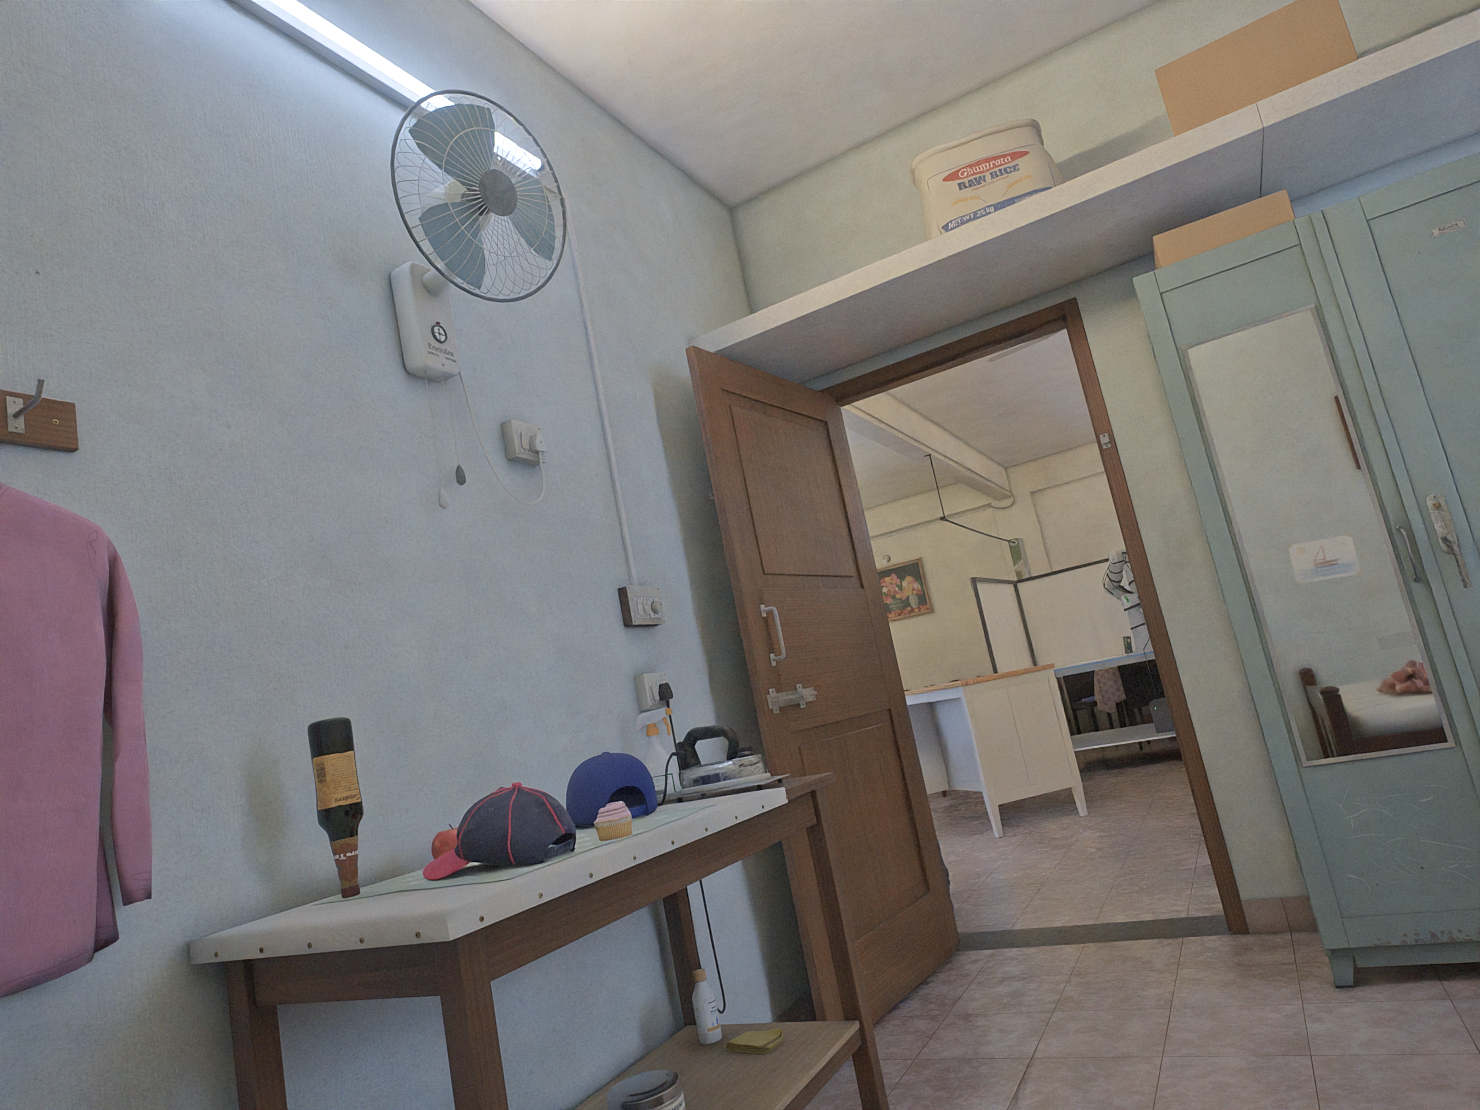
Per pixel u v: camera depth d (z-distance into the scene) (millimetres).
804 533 3147
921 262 2874
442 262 2027
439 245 1886
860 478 9309
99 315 1458
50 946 1140
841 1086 2352
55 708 1208
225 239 1697
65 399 1382
